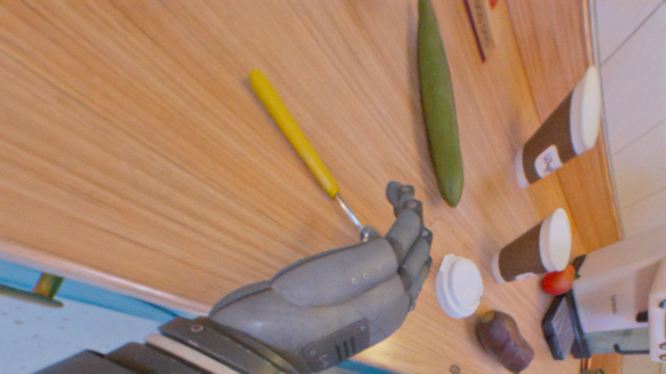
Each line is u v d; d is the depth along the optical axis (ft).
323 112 0.611
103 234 0.408
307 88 0.588
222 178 0.490
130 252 0.422
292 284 0.282
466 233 1.009
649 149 1.433
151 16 0.448
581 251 2.053
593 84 1.058
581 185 1.622
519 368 1.147
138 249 0.427
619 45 1.138
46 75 0.390
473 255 1.051
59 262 0.388
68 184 0.393
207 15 0.488
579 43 1.127
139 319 2.274
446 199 0.816
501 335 0.958
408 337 0.819
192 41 0.474
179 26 0.466
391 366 0.776
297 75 0.575
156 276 0.438
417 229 0.392
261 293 0.277
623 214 1.795
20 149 0.375
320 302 0.304
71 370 0.203
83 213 0.398
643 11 1.070
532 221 1.414
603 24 1.100
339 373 3.485
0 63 0.373
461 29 0.918
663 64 1.172
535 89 1.258
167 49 0.455
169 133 0.451
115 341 2.204
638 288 1.449
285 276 0.282
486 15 0.919
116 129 0.419
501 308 1.243
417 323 0.845
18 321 1.974
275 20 0.552
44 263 0.386
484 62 1.016
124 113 0.424
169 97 0.453
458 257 0.900
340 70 0.638
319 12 0.607
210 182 0.480
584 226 1.903
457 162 0.764
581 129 1.013
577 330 1.834
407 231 0.367
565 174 1.575
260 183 0.528
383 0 0.714
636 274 1.402
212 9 0.492
